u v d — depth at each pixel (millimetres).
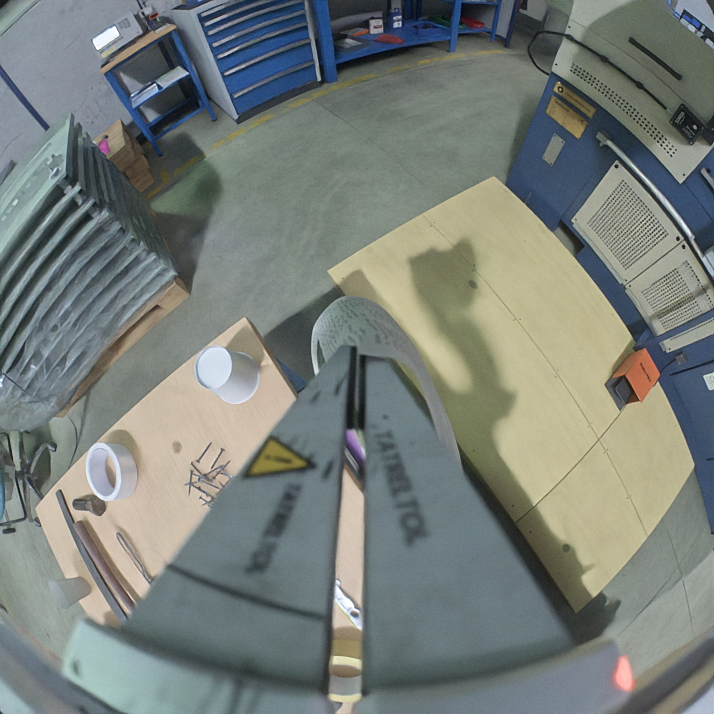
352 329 133
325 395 79
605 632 952
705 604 802
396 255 1338
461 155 1628
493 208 1379
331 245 1512
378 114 1748
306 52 1506
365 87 1847
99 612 376
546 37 2162
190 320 1467
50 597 1082
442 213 1380
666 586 956
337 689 317
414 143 1662
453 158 1623
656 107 478
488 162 1611
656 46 282
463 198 1398
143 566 401
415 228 1366
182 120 1678
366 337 108
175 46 1248
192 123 1889
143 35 1011
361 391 86
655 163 655
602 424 1126
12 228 541
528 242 1330
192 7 809
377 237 1510
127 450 454
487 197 1396
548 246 1322
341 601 388
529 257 1312
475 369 1213
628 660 837
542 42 2201
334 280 1327
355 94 1825
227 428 460
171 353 1434
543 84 1876
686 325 785
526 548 1148
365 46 1733
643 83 450
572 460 1104
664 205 709
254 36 1199
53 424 1386
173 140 1854
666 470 1037
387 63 1947
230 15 951
